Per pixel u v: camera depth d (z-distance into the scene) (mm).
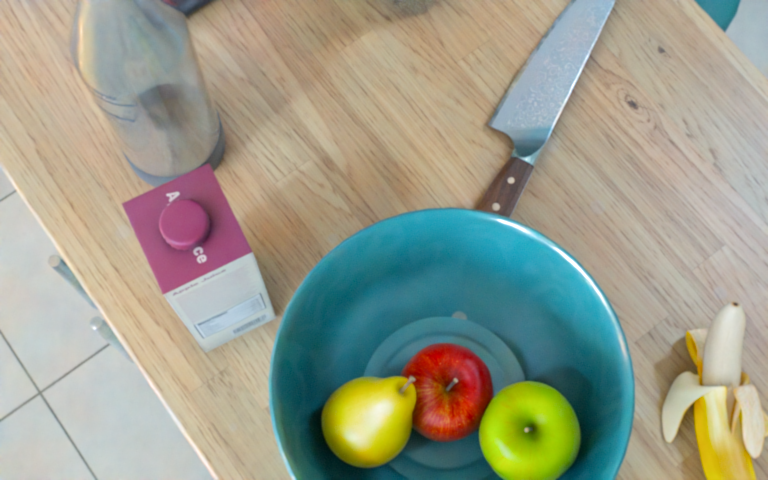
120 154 948
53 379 1800
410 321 891
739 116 963
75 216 931
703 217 934
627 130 958
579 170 946
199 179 737
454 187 941
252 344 897
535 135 943
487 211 911
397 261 868
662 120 961
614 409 805
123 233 926
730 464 831
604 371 823
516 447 773
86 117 959
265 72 974
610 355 817
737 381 849
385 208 934
